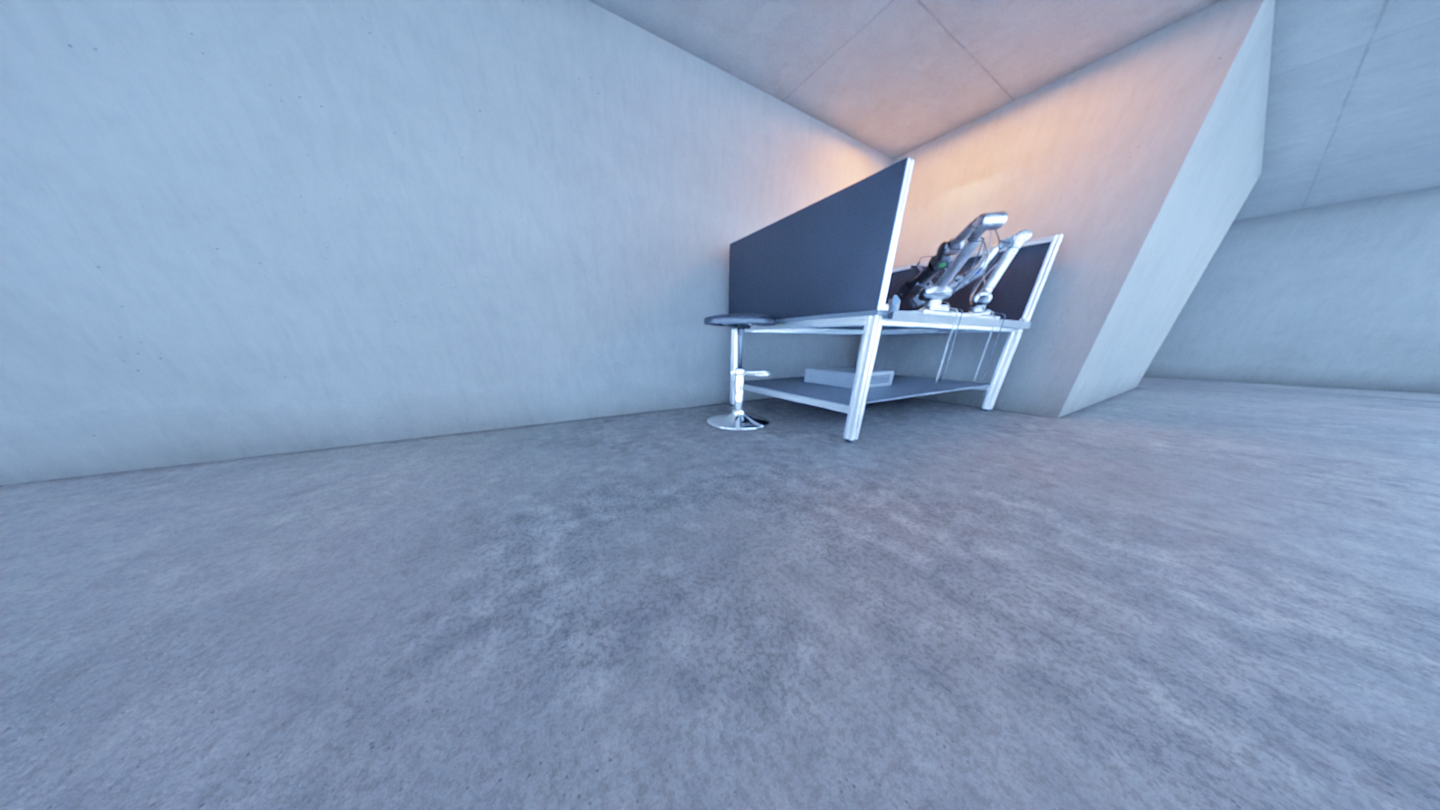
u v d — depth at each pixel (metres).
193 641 0.468
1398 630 0.492
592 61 1.306
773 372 2.449
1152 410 2.097
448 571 0.611
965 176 1.988
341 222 1.123
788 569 0.620
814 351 2.600
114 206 0.905
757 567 0.625
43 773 0.325
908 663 0.439
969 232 1.178
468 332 1.413
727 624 0.498
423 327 1.331
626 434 1.518
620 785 0.317
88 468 1.037
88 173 0.870
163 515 0.804
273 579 0.590
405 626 0.493
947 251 1.286
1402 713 0.381
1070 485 0.989
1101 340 1.753
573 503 0.870
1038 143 1.704
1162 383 3.511
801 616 0.513
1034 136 1.711
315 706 0.385
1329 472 1.095
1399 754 0.343
